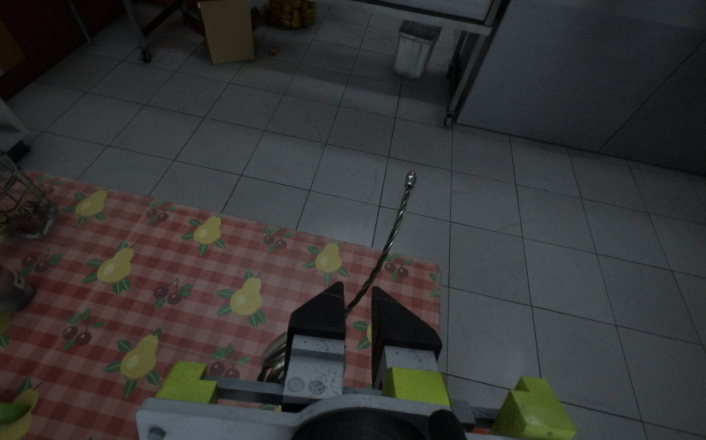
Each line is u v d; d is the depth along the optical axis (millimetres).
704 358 1265
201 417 120
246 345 430
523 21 1460
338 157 1696
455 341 1215
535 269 1423
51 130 1621
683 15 1316
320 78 2074
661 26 1376
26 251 474
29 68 1784
